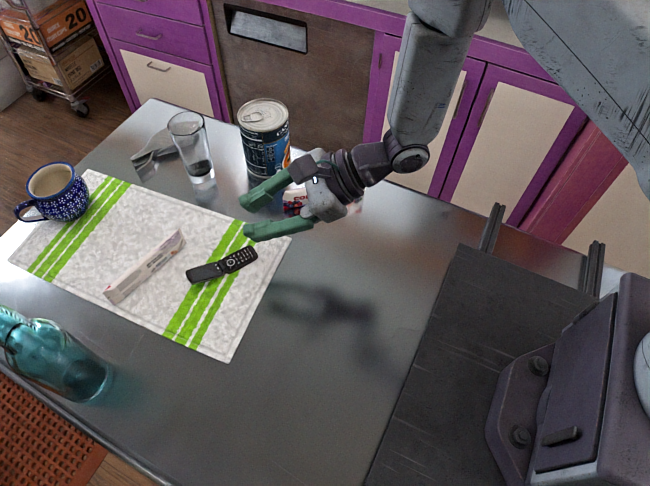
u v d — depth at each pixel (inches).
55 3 78.11
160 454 20.12
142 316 24.16
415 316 24.46
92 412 21.17
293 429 20.92
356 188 19.74
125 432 20.66
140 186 30.02
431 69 14.96
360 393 21.96
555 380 17.73
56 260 26.26
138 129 33.52
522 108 47.23
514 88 45.87
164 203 28.94
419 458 19.21
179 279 25.57
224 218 28.22
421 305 24.85
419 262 26.54
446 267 26.34
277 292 25.29
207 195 29.55
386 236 27.65
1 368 22.55
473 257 25.53
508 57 43.49
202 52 64.02
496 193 58.67
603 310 15.93
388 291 25.37
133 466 20.07
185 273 24.64
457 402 20.68
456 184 61.04
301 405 21.59
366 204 29.16
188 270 24.77
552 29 10.27
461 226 28.15
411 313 24.56
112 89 95.97
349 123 63.59
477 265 25.21
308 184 20.25
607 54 9.47
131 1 62.11
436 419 20.22
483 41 43.47
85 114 89.63
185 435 20.66
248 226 21.48
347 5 47.46
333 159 19.73
